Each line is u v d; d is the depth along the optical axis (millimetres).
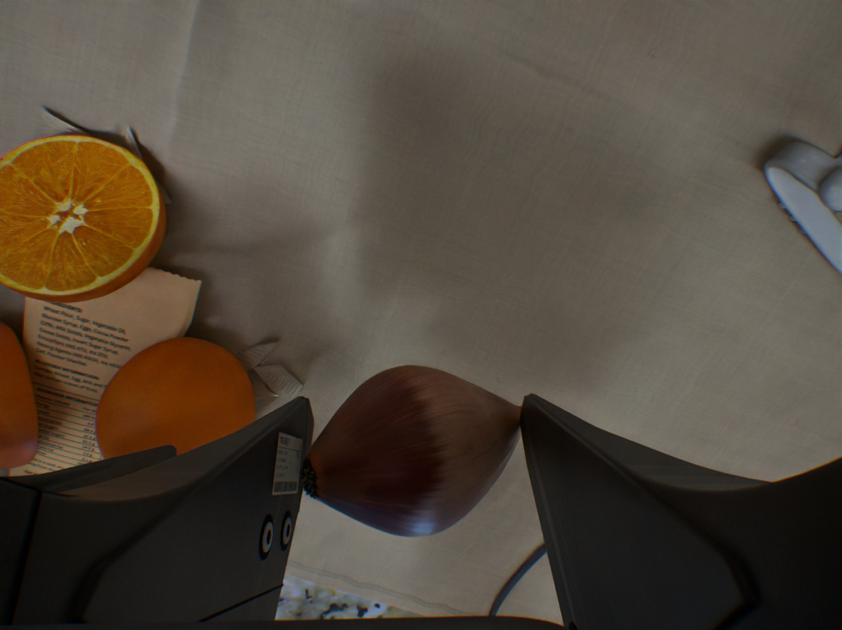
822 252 253
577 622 105
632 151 249
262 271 269
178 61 223
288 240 263
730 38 232
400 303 271
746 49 234
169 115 231
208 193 252
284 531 118
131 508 60
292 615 360
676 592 66
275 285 272
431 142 247
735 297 278
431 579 349
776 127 240
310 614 360
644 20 227
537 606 360
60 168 226
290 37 229
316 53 231
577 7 226
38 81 234
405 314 275
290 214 258
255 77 235
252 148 247
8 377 241
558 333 284
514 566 346
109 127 242
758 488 51
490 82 236
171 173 243
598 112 243
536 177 252
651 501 71
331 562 342
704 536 60
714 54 233
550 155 246
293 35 228
